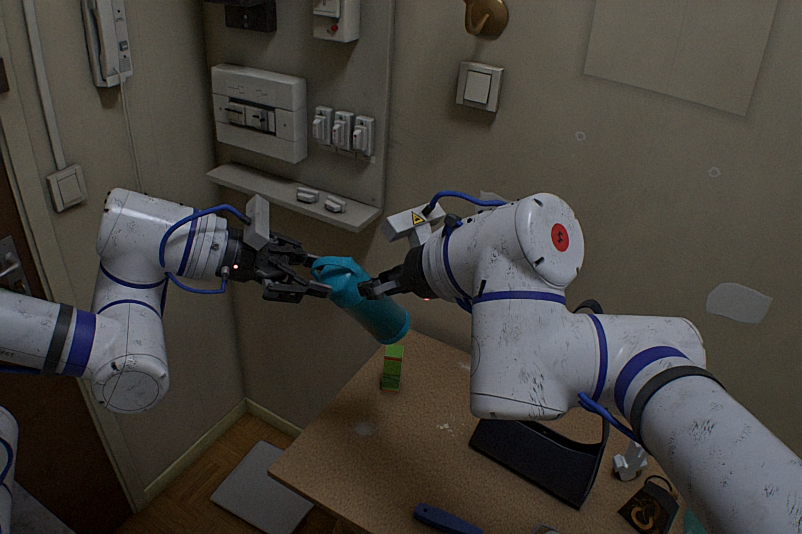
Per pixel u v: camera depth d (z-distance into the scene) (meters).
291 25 1.171
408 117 1.148
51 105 1.057
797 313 0.863
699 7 0.751
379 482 1.032
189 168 1.471
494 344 0.552
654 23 0.803
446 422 1.154
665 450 0.412
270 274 0.813
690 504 0.370
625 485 1.012
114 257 0.750
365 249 1.392
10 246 1.088
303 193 1.294
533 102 0.985
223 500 1.772
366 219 1.241
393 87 1.134
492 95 1.003
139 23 1.177
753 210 0.841
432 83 1.081
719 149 0.833
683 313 1.000
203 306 1.712
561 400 0.538
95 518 1.572
